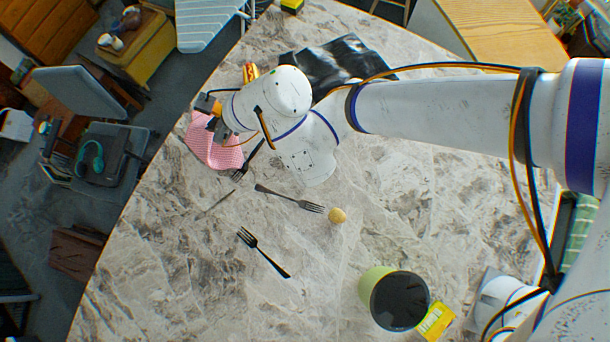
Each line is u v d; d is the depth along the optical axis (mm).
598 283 65
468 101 257
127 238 718
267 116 474
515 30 1015
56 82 849
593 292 65
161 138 1731
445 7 1038
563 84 152
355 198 743
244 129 556
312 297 674
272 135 507
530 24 1035
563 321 71
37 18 1482
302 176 554
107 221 1579
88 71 853
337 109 533
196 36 860
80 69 797
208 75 1856
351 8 935
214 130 639
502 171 754
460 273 677
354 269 692
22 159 1727
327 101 551
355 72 849
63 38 1871
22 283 1346
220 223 730
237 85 846
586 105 132
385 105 395
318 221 728
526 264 671
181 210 741
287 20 920
